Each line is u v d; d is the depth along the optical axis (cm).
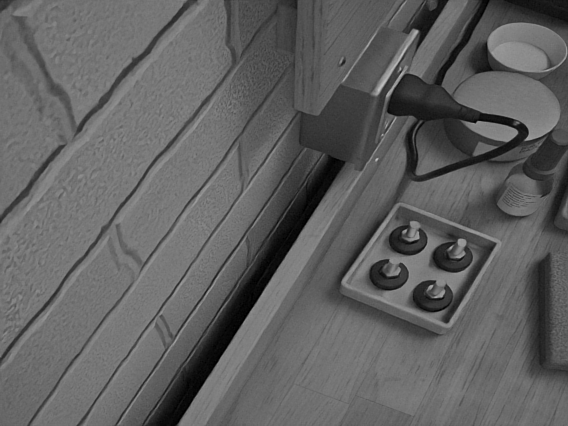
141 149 33.0
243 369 55.3
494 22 79.4
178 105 34.3
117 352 43.7
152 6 27.6
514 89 69.8
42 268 29.9
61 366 36.8
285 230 72.4
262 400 59.7
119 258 36.9
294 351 61.7
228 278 60.4
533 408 59.6
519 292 64.4
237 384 56.2
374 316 63.2
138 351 47.5
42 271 30.0
